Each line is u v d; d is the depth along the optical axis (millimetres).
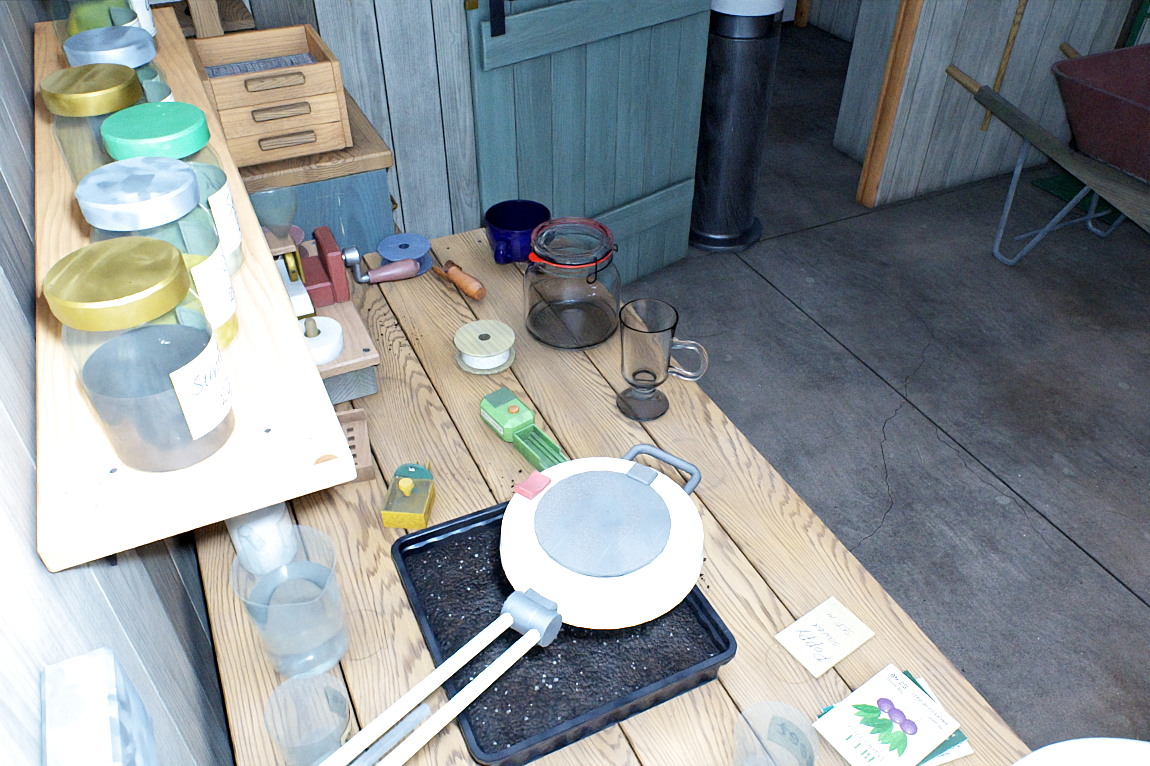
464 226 2565
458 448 1143
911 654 910
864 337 2653
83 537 468
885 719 844
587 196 2528
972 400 2430
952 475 2205
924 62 2974
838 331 2676
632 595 584
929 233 3137
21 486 480
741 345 2618
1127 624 1867
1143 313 2759
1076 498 2147
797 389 2462
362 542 1021
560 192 2451
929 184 3347
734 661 903
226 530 1034
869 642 921
